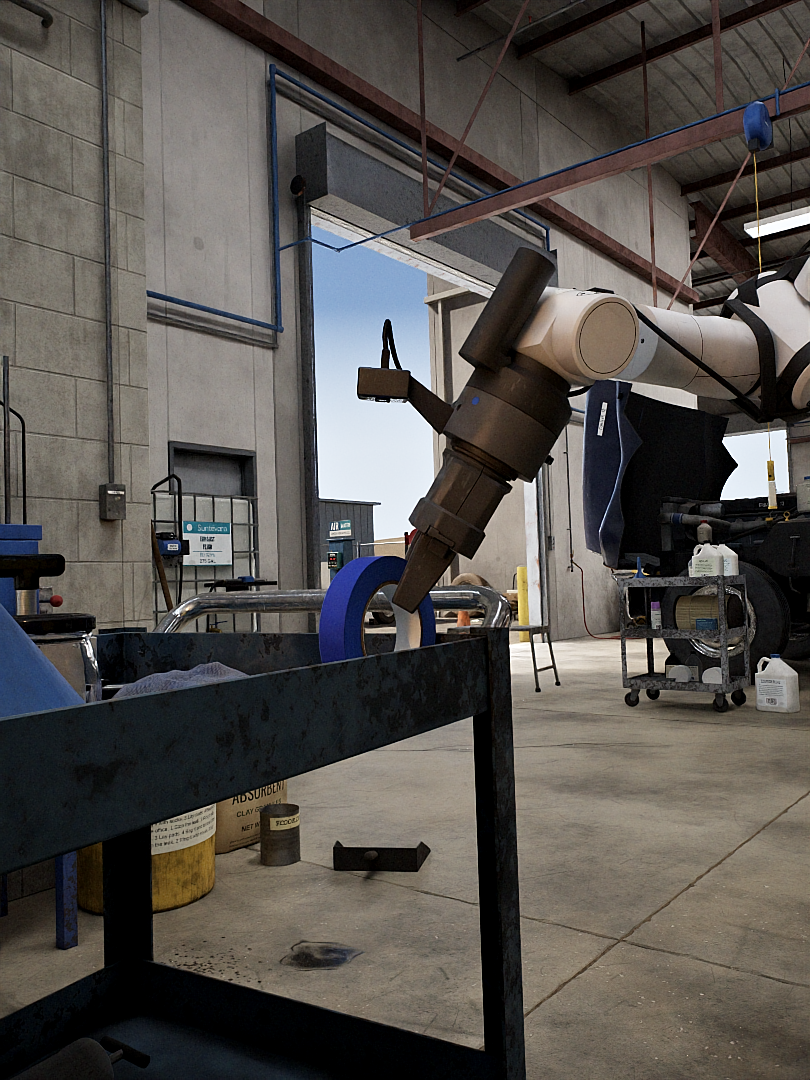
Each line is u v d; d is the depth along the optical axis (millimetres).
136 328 3079
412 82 10205
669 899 2475
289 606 918
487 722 734
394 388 698
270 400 8192
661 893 2522
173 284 7396
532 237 12214
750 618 6931
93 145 2983
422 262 10201
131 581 3009
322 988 2002
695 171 16266
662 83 13610
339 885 2676
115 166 3049
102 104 2994
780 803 3438
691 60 12974
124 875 942
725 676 5597
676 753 4438
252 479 7976
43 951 2258
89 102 2980
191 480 7612
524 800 3612
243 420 7921
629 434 7486
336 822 3375
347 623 650
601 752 4524
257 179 8211
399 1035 766
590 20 11488
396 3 10045
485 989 729
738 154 15670
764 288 820
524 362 693
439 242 9729
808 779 3808
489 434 683
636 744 4703
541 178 6909
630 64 12717
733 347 770
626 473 7739
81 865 2528
